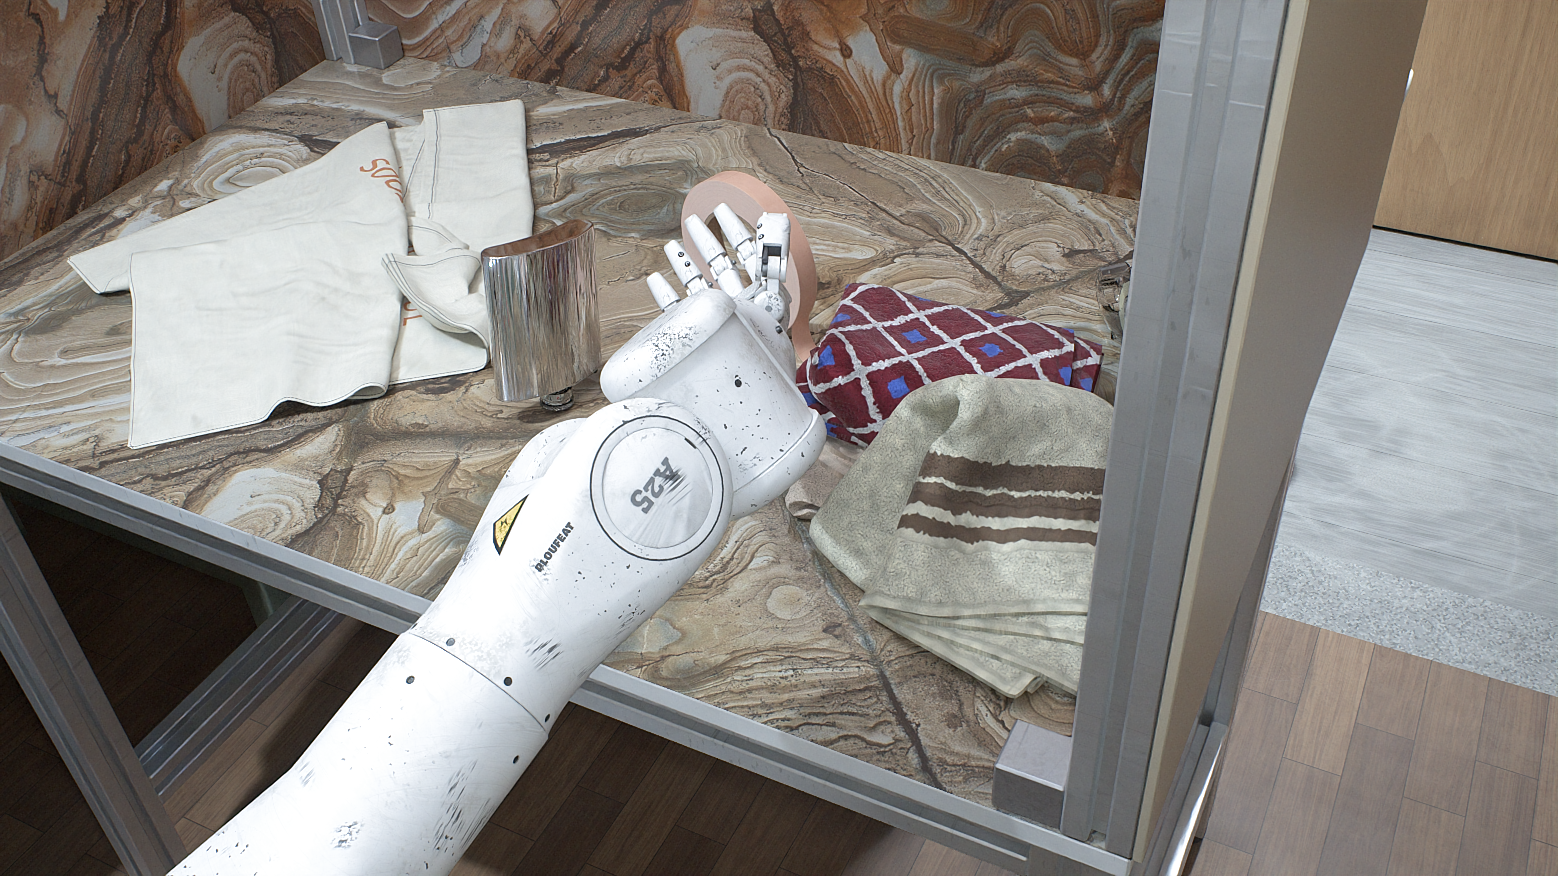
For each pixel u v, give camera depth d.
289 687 1.952
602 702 0.948
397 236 1.260
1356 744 1.795
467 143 1.427
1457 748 1.784
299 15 1.551
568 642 0.630
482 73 1.556
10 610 1.344
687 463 0.657
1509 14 2.362
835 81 1.363
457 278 1.205
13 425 1.119
